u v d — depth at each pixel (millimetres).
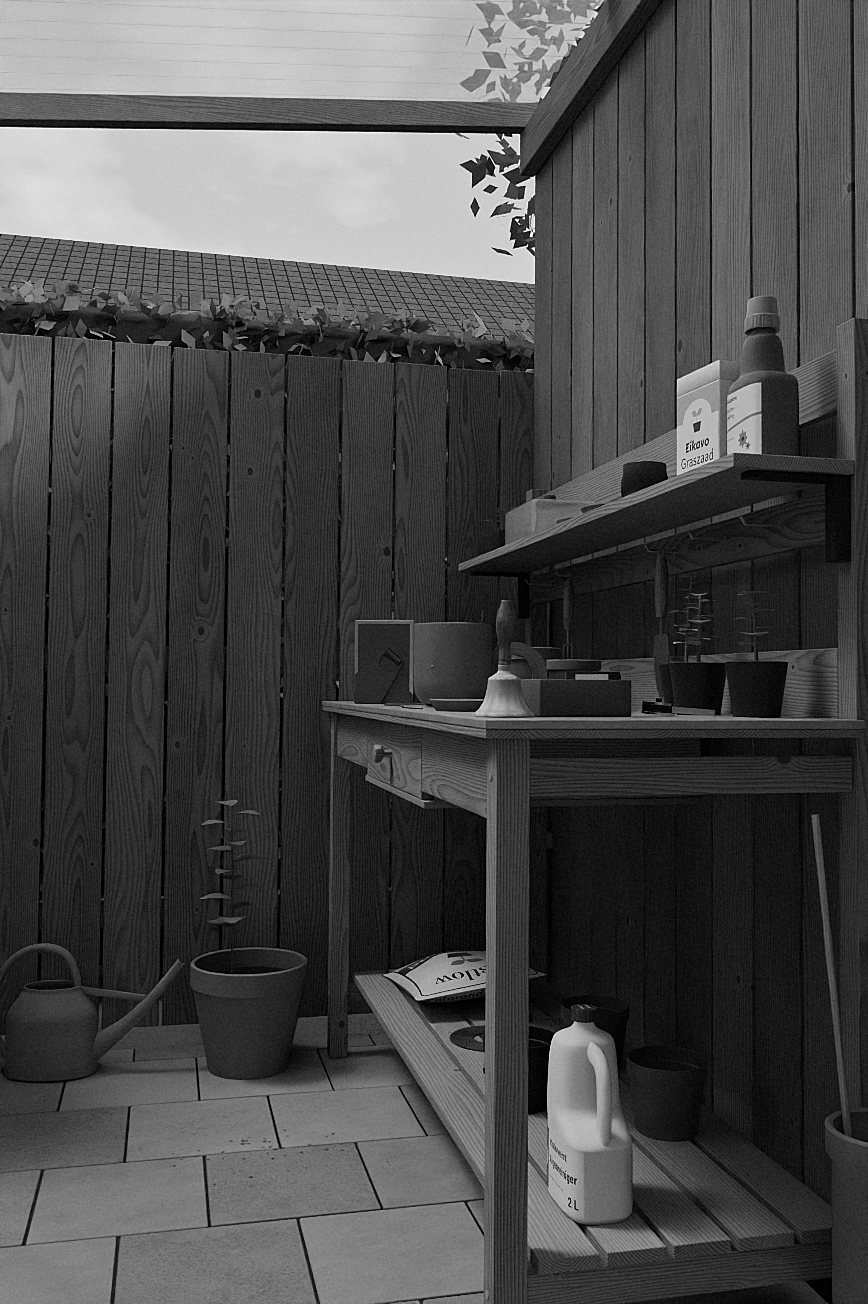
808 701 1675
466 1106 1948
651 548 2234
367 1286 1741
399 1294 1719
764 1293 1730
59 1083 2611
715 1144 1795
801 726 1514
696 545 2044
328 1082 2631
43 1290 1722
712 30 2156
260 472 2998
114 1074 2676
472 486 3131
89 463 2898
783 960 1852
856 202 1691
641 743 1971
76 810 2858
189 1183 2096
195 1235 1898
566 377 2919
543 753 1929
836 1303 1385
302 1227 1932
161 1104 2486
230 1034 2626
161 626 2924
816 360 1674
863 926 1548
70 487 2885
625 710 1586
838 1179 1384
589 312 2766
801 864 1812
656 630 2355
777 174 1914
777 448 1600
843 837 1583
